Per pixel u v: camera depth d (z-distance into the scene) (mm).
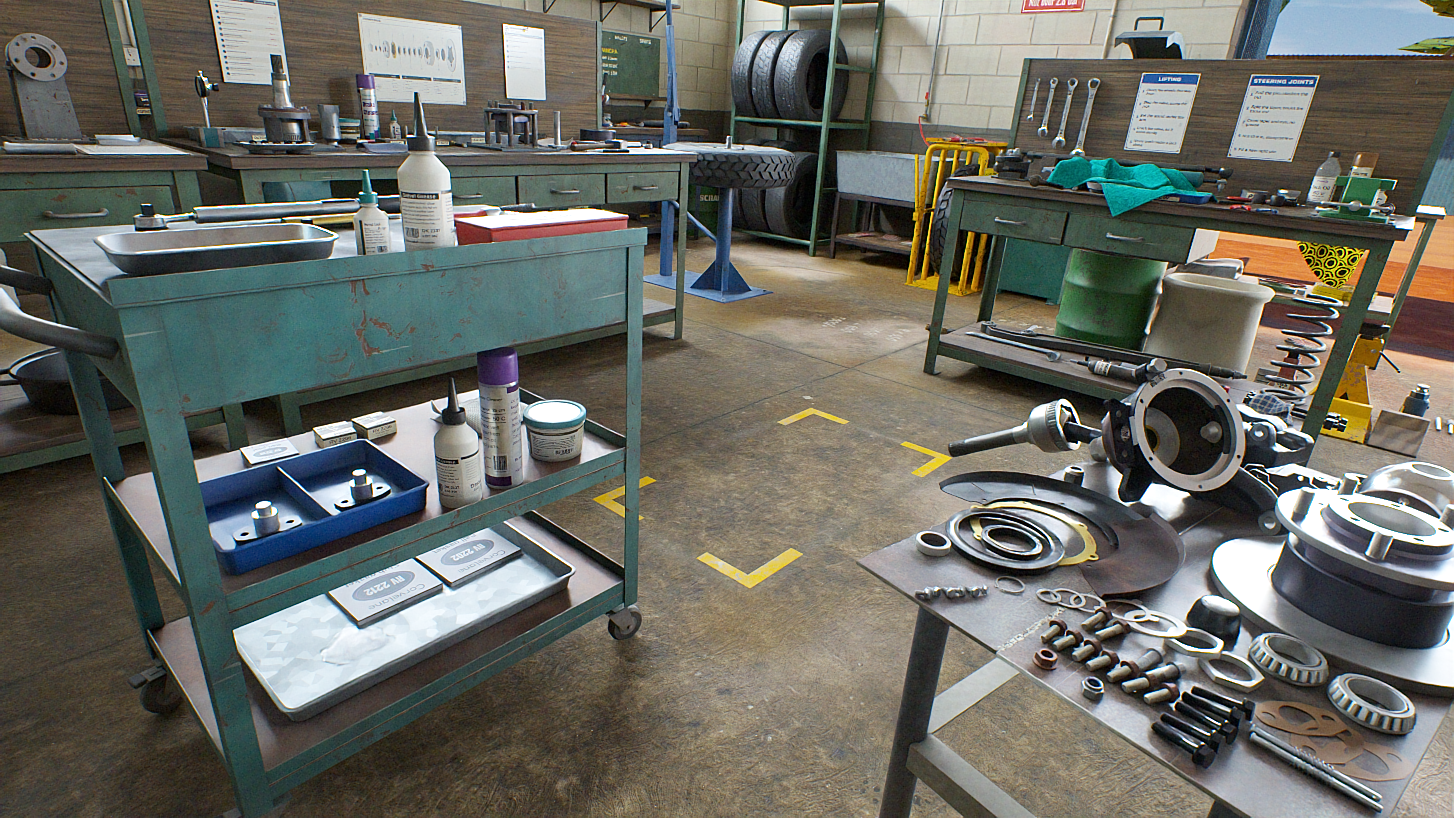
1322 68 2697
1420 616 825
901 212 6145
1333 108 2704
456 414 1175
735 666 1563
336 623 1386
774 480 2358
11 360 2944
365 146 2444
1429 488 1000
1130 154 3164
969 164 5152
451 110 3193
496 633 1392
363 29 2847
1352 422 2998
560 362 3293
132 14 2347
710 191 6560
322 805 1208
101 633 1547
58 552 1797
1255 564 982
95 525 1912
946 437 2757
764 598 1786
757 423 2779
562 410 1418
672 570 1872
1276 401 2685
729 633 1660
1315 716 746
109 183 1928
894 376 3374
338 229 1221
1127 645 834
